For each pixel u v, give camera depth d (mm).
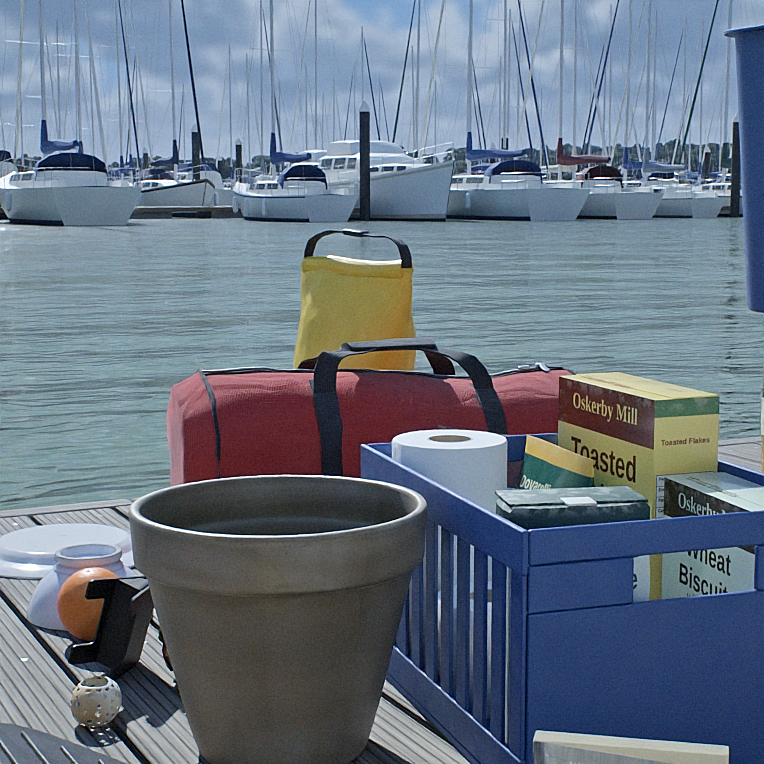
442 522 1225
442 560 1232
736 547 1192
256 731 1139
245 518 1308
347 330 2162
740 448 2668
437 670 1267
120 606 1397
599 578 1092
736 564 1193
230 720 1142
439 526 1351
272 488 1313
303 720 1137
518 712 1090
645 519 1150
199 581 1095
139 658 1444
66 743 831
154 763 1190
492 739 1139
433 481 1251
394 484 1269
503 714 1124
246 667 1118
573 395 1457
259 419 1766
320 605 1103
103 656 1409
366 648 1145
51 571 1600
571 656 1092
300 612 1101
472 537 1161
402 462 1367
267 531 1309
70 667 1433
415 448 1352
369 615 1133
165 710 1311
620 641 1105
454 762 1192
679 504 1285
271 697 1126
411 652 1382
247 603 1097
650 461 1322
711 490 1248
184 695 1177
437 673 1267
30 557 1792
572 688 1096
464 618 1189
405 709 1324
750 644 1144
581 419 1444
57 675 1409
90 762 813
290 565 1081
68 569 1578
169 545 1106
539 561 1073
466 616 1186
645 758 789
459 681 1206
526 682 1085
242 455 1745
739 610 1137
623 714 1114
